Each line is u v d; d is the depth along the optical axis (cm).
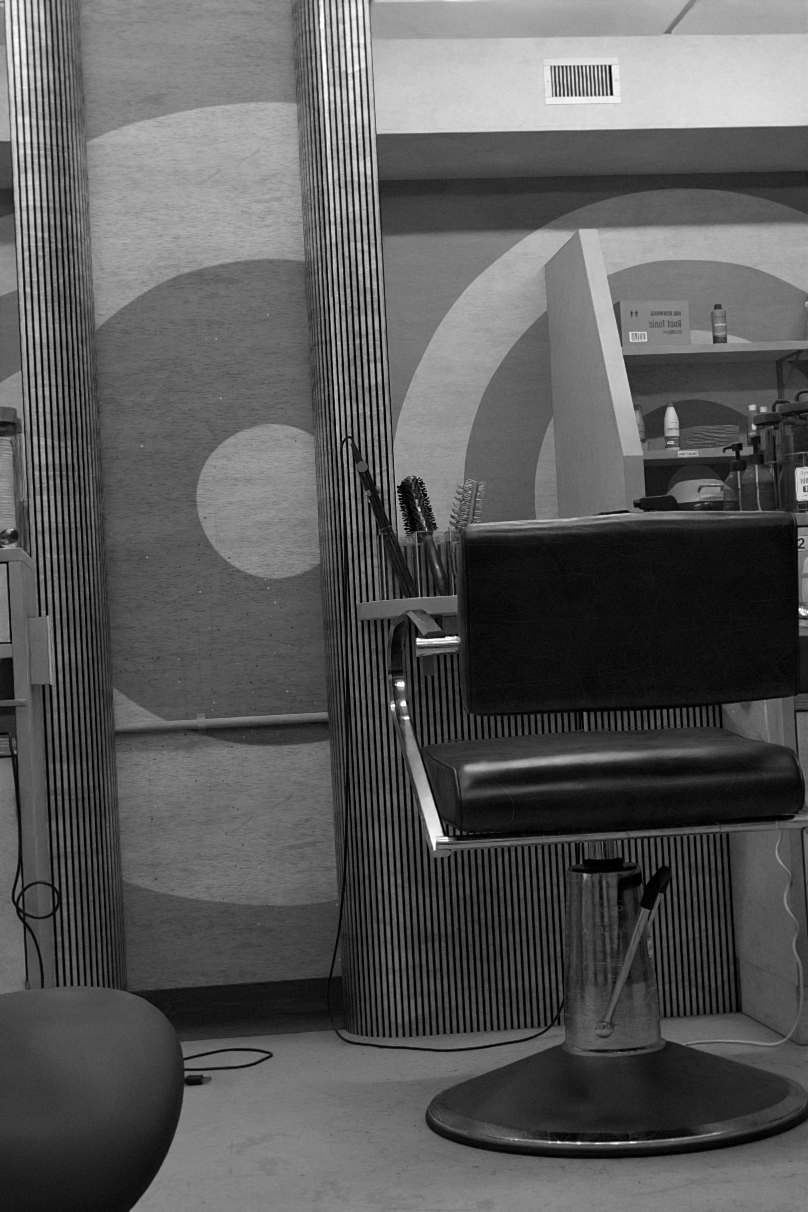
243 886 388.9
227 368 391.9
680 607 279.5
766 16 394.1
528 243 386.6
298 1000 389.1
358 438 381.1
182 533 389.7
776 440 391.4
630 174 389.6
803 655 362.1
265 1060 362.2
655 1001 305.3
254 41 394.8
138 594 388.3
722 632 280.5
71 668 372.9
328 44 383.7
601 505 386.6
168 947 386.7
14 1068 124.4
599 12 389.9
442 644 281.0
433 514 382.5
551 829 285.2
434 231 384.4
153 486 389.4
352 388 381.4
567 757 288.7
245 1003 387.8
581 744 315.3
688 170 391.0
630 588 278.2
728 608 280.3
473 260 385.1
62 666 372.2
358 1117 312.9
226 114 393.6
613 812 284.5
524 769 286.5
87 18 390.8
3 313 373.6
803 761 350.2
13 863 332.7
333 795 389.4
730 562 279.6
